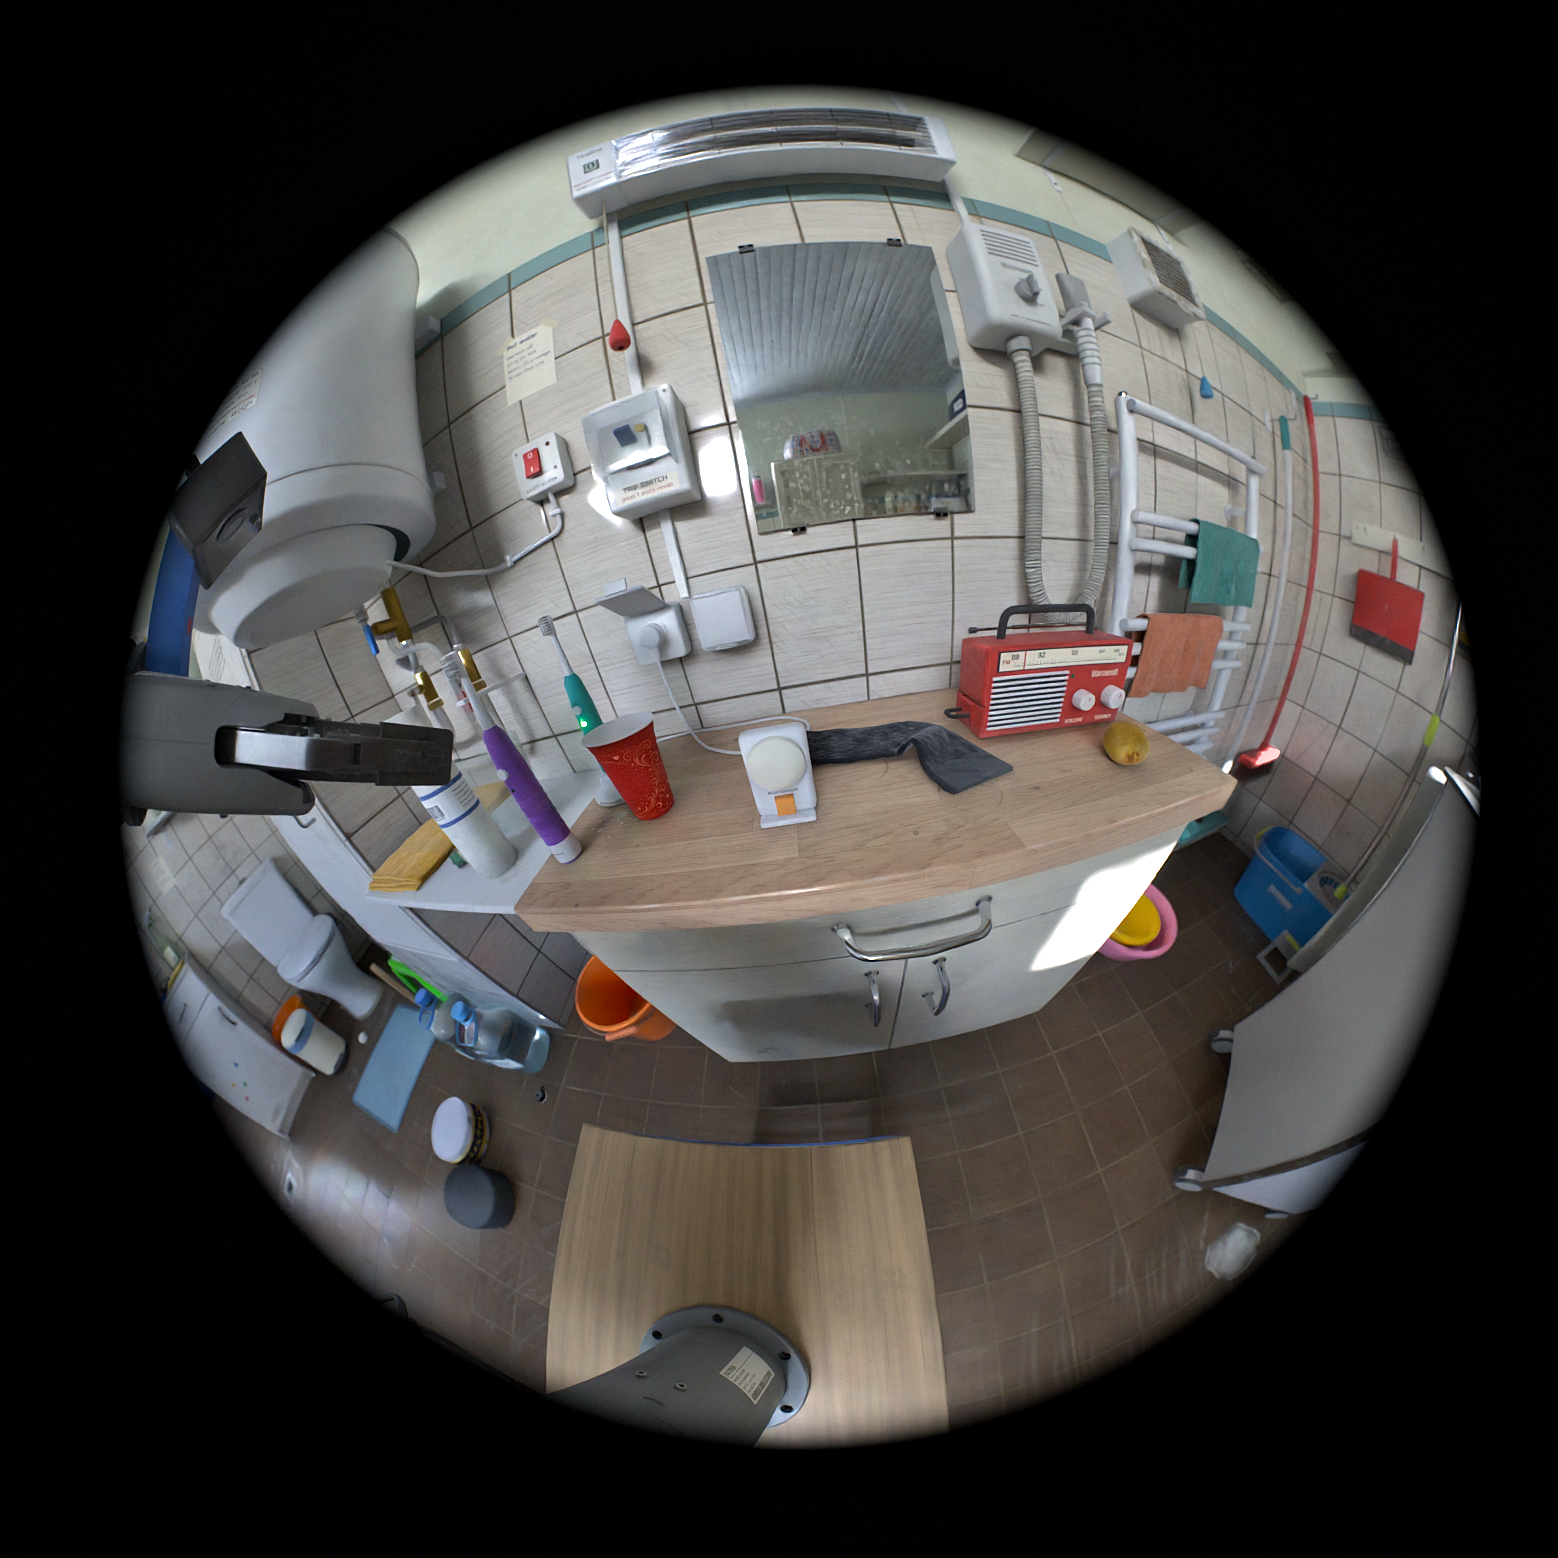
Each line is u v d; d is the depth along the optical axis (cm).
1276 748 59.7
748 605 44.7
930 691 54.0
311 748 5.4
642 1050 73.8
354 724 8.2
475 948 59.6
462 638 45.2
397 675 46.6
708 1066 69.7
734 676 52.7
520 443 30.7
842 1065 66.6
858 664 52.4
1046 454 34.2
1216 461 26.9
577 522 38.5
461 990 69.9
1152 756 27.8
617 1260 9.4
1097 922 37.5
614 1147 18.2
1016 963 41.2
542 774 61.2
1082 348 19.8
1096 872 30.3
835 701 55.7
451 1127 39.8
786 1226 13.1
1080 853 23.4
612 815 36.6
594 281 17.8
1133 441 25.6
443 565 38.0
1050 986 50.7
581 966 95.2
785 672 52.7
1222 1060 32.9
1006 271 14.3
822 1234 12.3
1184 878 79.6
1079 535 40.4
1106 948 68.0
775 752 26.0
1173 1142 25.6
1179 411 23.9
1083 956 44.3
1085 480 35.4
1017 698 33.9
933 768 32.5
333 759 6.5
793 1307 7.3
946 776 31.1
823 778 36.1
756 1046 56.2
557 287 16.8
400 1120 38.3
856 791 33.0
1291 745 53.3
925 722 42.4
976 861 22.8
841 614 48.2
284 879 57.1
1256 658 48.9
